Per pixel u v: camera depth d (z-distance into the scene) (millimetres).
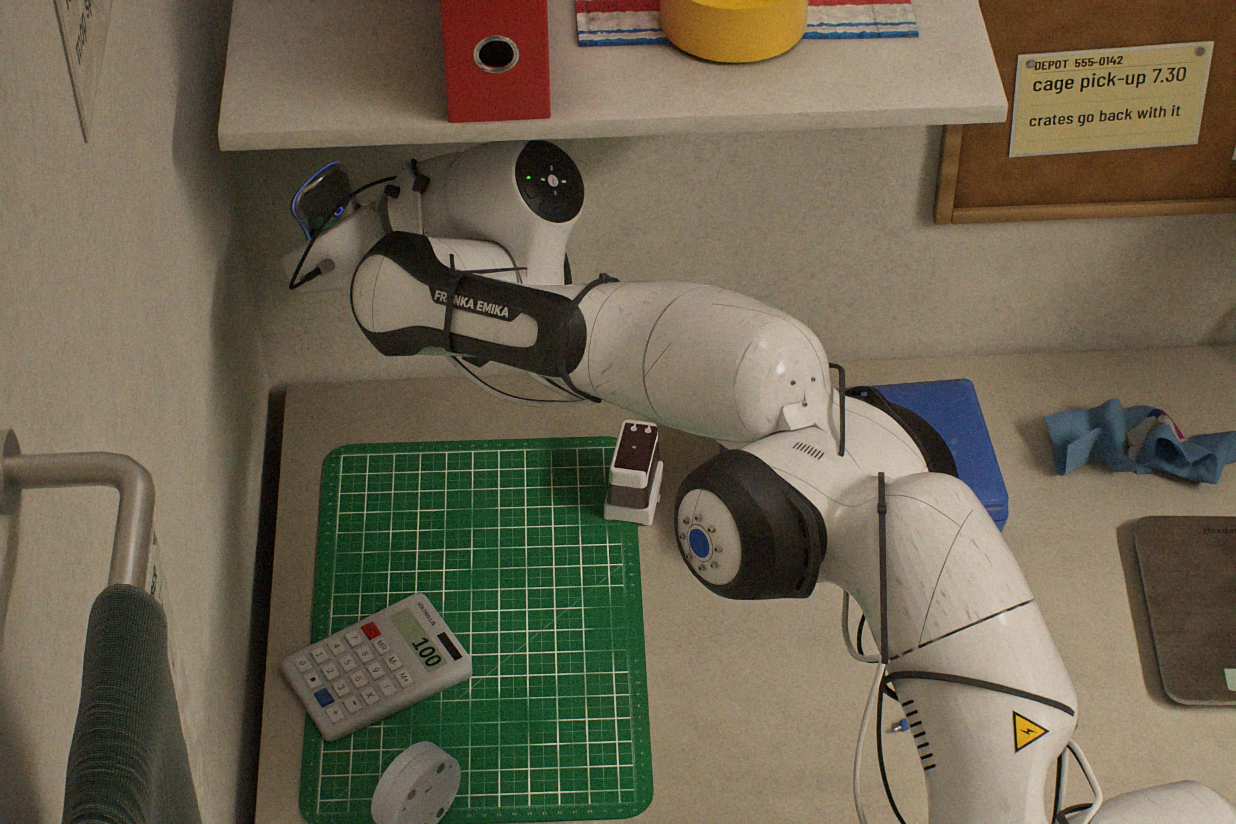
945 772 1472
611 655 2037
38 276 1258
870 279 2257
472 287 1731
